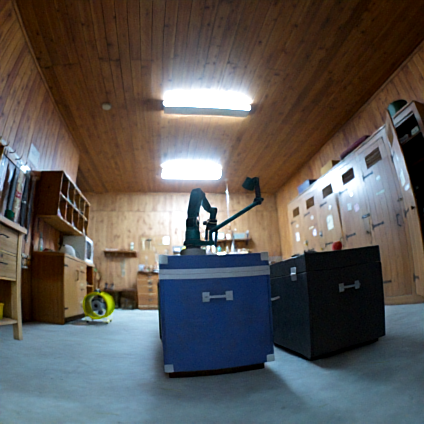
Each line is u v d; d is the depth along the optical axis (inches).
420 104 90.67
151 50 111.98
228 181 269.39
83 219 166.50
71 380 37.75
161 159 217.17
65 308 108.27
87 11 84.78
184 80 133.99
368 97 146.63
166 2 87.75
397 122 101.25
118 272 255.03
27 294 101.99
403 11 82.14
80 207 168.53
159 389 39.04
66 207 133.96
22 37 83.96
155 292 233.13
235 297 50.23
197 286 49.61
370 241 121.70
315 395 31.35
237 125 177.58
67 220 142.48
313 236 179.42
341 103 154.33
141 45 108.22
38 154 120.87
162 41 107.55
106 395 33.68
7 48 74.78
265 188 293.50
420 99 106.91
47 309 105.41
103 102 143.32
